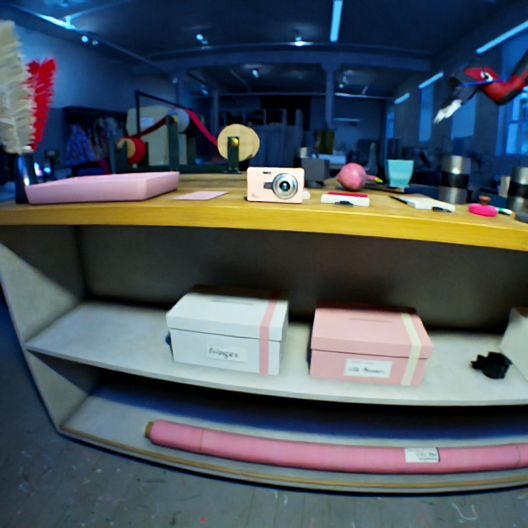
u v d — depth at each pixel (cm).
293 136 1360.3
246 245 96.7
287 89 1376.6
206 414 110.6
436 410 109.3
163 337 90.4
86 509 79.5
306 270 96.7
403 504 85.2
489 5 378.1
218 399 118.4
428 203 58.0
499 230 47.0
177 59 864.9
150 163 248.0
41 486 83.4
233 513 84.8
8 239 74.6
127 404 112.3
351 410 113.0
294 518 83.4
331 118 879.6
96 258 107.1
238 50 812.6
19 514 71.3
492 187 431.1
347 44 661.5
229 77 1146.8
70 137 660.4
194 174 105.9
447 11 445.5
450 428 100.5
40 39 510.4
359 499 88.7
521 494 79.2
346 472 87.4
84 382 111.7
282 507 87.1
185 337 76.5
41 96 68.0
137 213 56.1
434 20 497.5
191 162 123.4
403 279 92.9
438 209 56.0
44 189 60.3
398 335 70.8
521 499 77.4
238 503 88.2
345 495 90.5
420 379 70.3
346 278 95.7
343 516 83.3
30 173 66.4
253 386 72.2
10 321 184.5
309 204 56.1
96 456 100.0
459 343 87.4
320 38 696.6
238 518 83.2
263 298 84.3
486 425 99.3
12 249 76.4
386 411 111.5
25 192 66.4
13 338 166.2
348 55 795.3
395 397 67.7
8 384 128.4
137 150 114.0
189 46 758.3
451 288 91.3
